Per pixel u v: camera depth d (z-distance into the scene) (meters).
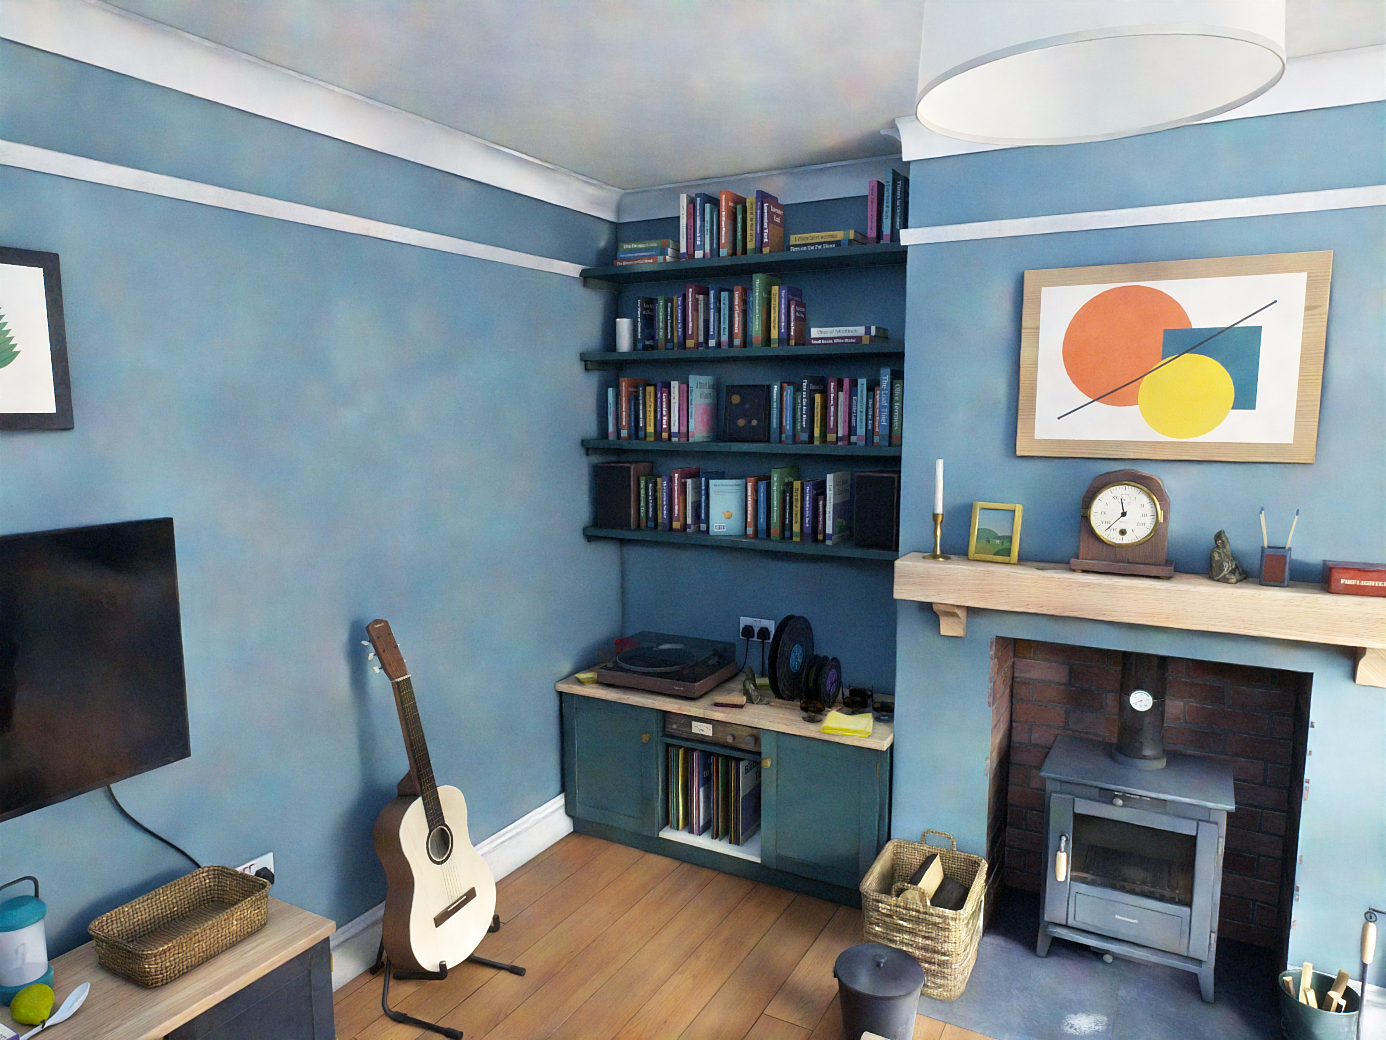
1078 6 0.789
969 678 2.825
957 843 2.905
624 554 3.847
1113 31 0.780
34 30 1.838
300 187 2.407
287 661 2.464
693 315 3.330
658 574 3.777
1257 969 2.728
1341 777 2.387
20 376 1.850
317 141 2.443
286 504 2.430
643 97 2.463
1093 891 2.657
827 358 3.321
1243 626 2.288
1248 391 2.366
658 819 3.393
